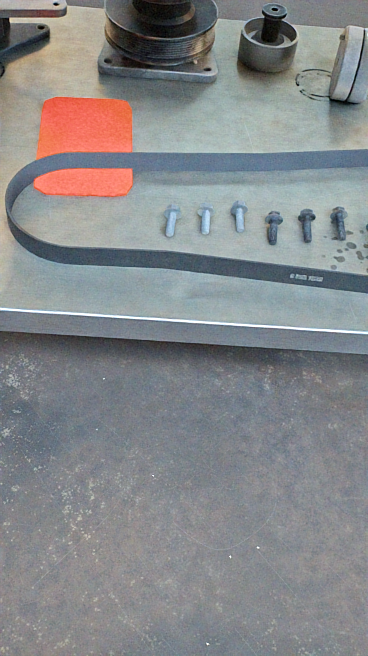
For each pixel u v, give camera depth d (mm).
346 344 762
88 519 903
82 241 800
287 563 886
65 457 955
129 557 876
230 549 892
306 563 888
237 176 893
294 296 771
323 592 867
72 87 988
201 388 1042
